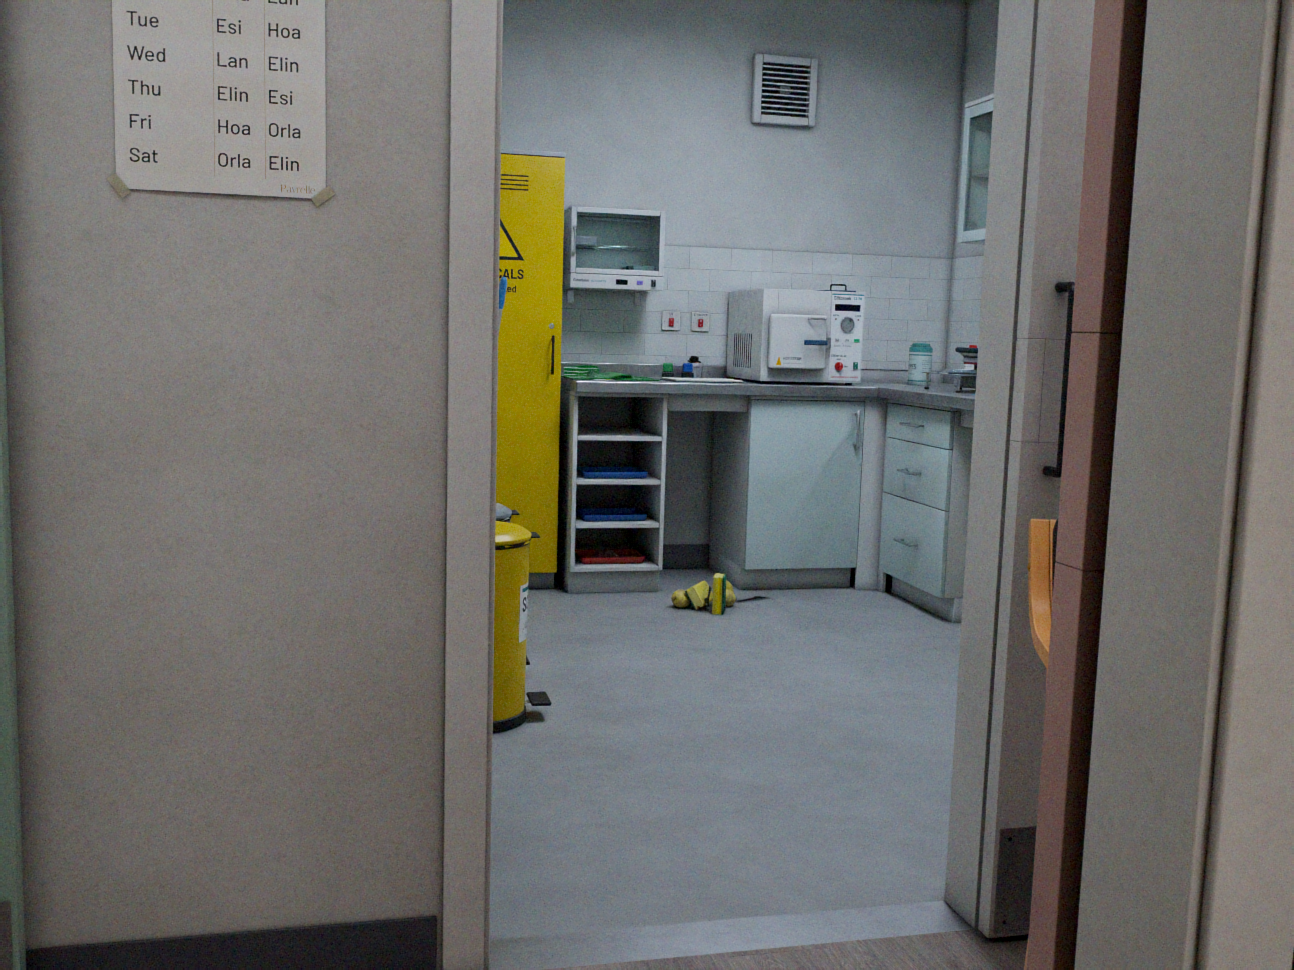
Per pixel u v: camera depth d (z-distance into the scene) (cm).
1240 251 77.7
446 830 205.4
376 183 190.9
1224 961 82.7
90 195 181.7
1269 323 77.3
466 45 190.4
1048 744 98.4
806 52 566.7
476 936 208.9
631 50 548.0
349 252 191.3
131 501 188.4
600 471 538.5
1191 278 82.3
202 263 186.5
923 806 293.8
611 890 244.7
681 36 552.4
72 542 187.2
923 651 440.6
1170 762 84.4
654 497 530.8
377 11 187.8
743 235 570.5
